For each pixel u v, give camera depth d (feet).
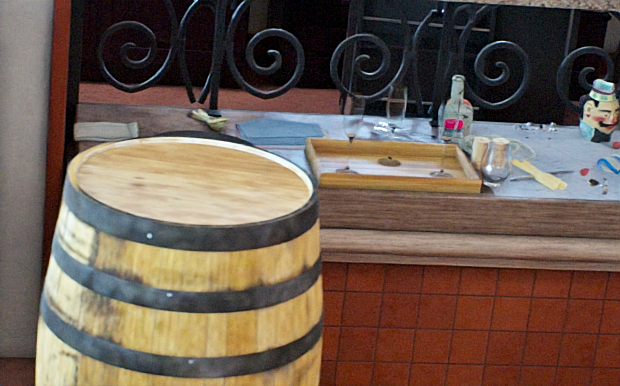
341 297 15.723
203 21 23.564
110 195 12.300
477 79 19.993
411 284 15.769
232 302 12.034
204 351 12.070
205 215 12.127
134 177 12.667
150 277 11.951
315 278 12.632
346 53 23.093
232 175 12.896
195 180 12.730
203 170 12.934
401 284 15.756
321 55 24.308
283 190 12.714
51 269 12.657
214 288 11.977
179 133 16.115
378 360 16.010
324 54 24.309
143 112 16.729
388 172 15.774
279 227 12.109
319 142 16.126
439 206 15.449
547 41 19.879
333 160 15.926
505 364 16.205
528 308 16.020
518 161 16.230
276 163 13.222
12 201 15.593
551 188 15.813
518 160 16.371
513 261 15.693
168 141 13.429
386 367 16.048
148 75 23.946
